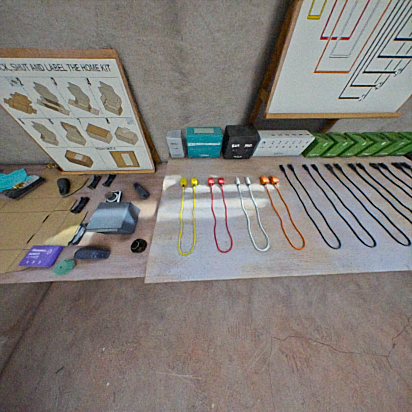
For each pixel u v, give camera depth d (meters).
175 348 0.747
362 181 0.395
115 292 0.899
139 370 0.698
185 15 0.238
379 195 0.363
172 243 0.276
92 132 0.362
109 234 0.384
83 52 0.255
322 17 0.200
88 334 0.776
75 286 0.916
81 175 0.531
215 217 0.311
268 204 0.340
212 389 0.664
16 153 0.518
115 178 0.523
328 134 0.437
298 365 0.715
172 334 0.781
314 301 0.883
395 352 0.748
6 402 0.634
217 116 0.413
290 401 0.646
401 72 0.251
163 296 0.889
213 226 0.301
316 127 0.465
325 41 0.218
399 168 0.428
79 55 0.257
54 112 0.324
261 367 0.709
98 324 0.803
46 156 0.539
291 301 0.881
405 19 0.205
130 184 0.504
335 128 0.471
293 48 0.222
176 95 0.355
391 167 0.437
